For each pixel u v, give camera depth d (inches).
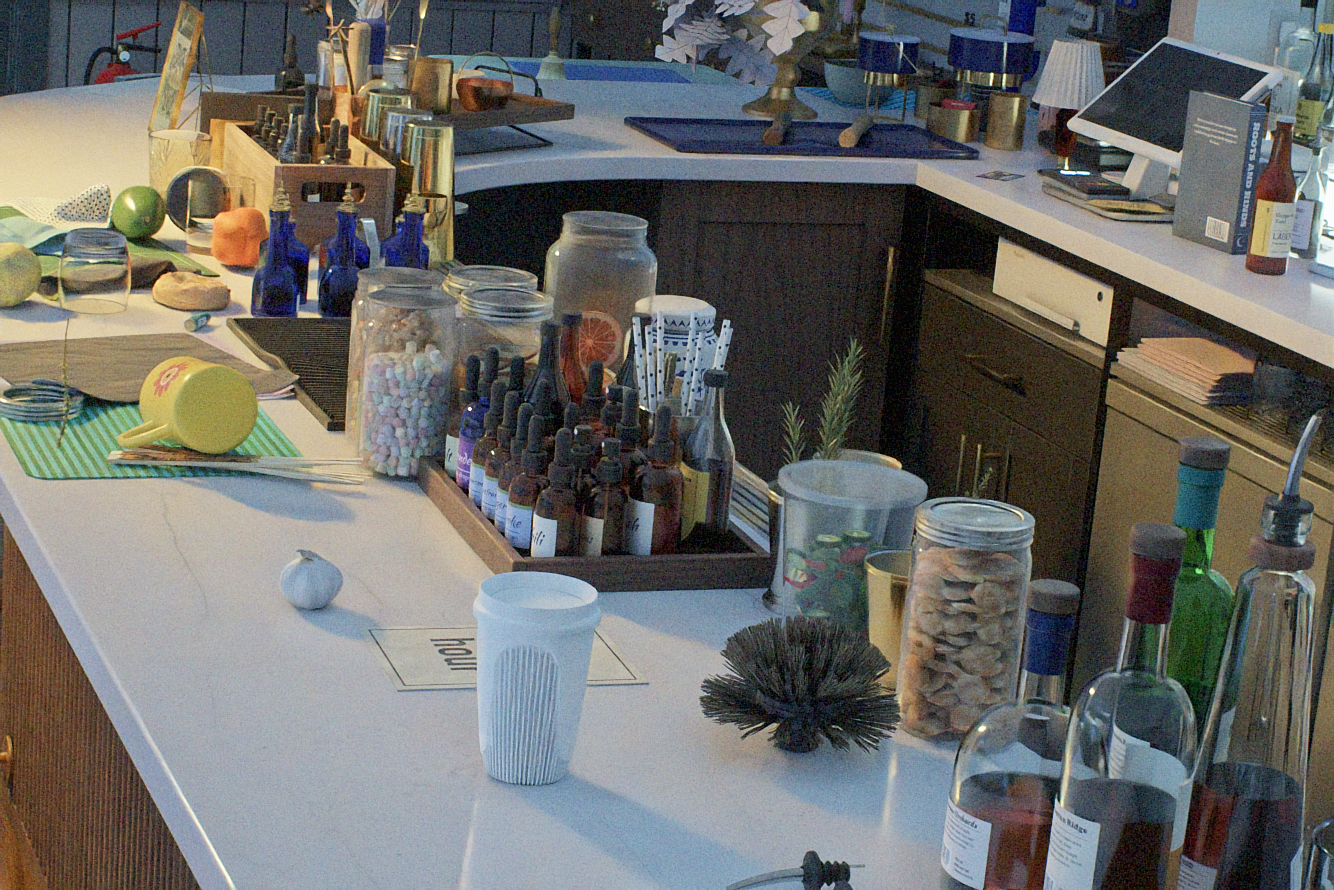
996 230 185.29
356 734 83.71
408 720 85.17
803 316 195.98
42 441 110.10
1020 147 203.25
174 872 125.47
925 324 196.38
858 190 194.56
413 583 97.65
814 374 197.49
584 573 98.06
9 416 112.85
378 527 103.47
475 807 79.20
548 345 105.56
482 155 181.70
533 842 77.21
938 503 87.62
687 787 81.98
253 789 79.03
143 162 169.44
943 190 191.01
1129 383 173.00
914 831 80.26
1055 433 180.15
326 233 148.40
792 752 85.37
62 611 94.32
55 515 101.49
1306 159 175.54
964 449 188.26
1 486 105.69
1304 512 70.44
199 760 80.71
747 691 86.24
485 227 205.35
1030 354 182.93
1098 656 175.72
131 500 104.02
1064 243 176.32
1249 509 160.13
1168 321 176.20
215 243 142.27
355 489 107.85
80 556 97.30
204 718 83.86
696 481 100.60
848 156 193.72
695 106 210.06
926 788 83.49
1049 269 182.72
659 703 88.44
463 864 75.40
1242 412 163.46
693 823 79.46
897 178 194.04
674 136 193.68
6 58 291.90
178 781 79.10
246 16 296.78
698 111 207.79
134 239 147.42
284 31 298.68
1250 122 168.98
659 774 82.76
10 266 129.88
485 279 113.40
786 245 194.07
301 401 119.12
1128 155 196.68
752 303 194.32
